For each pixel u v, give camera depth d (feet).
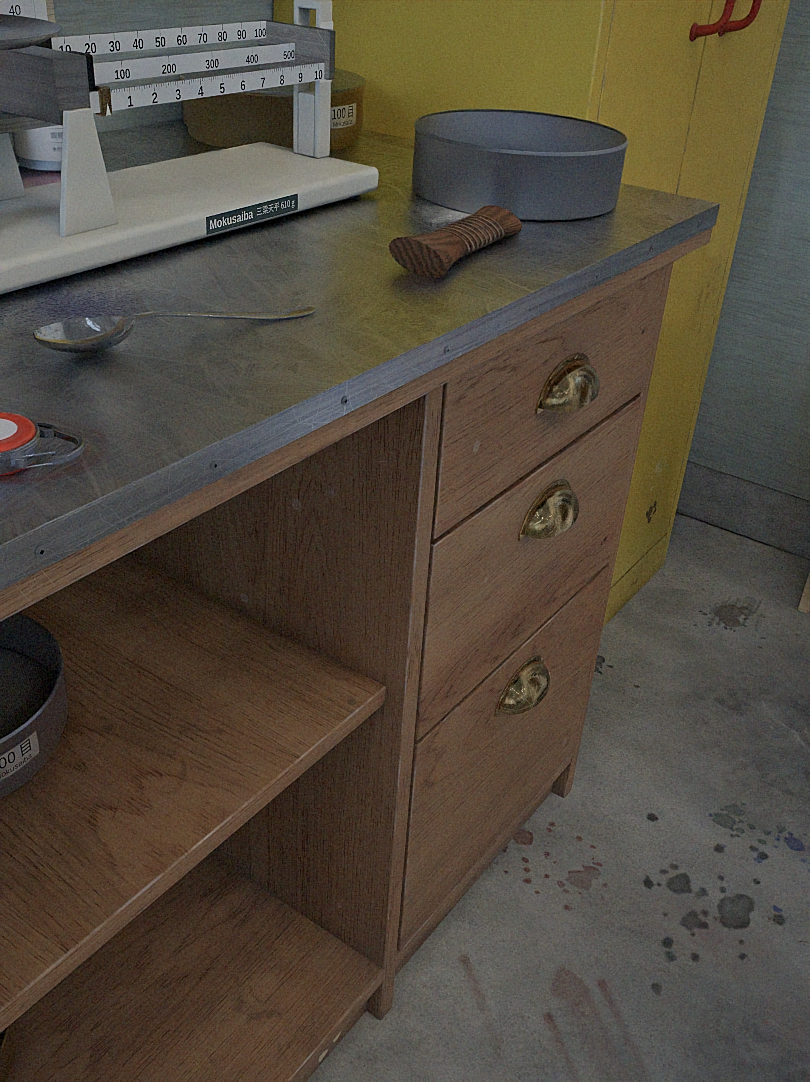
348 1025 3.768
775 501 6.704
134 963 3.649
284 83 2.946
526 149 3.619
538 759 4.273
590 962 4.103
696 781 4.981
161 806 2.616
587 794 4.869
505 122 3.578
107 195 2.506
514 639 3.571
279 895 3.900
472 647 3.294
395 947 3.692
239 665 3.098
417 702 3.129
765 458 6.647
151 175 2.982
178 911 3.842
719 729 5.305
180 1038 3.425
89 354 2.089
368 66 4.118
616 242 2.982
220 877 3.982
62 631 3.186
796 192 5.903
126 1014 3.486
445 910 4.206
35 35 2.282
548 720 4.200
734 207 5.299
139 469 1.704
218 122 3.649
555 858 4.535
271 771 2.739
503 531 3.176
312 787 3.490
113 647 3.135
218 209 2.741
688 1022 3.908
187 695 2.972
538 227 3.068
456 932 4.185
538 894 4.367
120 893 2.388
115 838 2.522
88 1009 3.493
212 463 1.805
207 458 1.794
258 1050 3.406
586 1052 3.783
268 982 3.617
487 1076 3.685
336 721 2.916
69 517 1.582
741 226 6.155
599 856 4.559
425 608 2.948
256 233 2.855
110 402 1.909
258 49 2.973
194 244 2.740
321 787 3.459
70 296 2.361
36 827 2.536
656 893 4.406
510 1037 3.816
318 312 2.365
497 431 2.901
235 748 2.804
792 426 6.460
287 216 3.015
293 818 3.633
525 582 3.470
